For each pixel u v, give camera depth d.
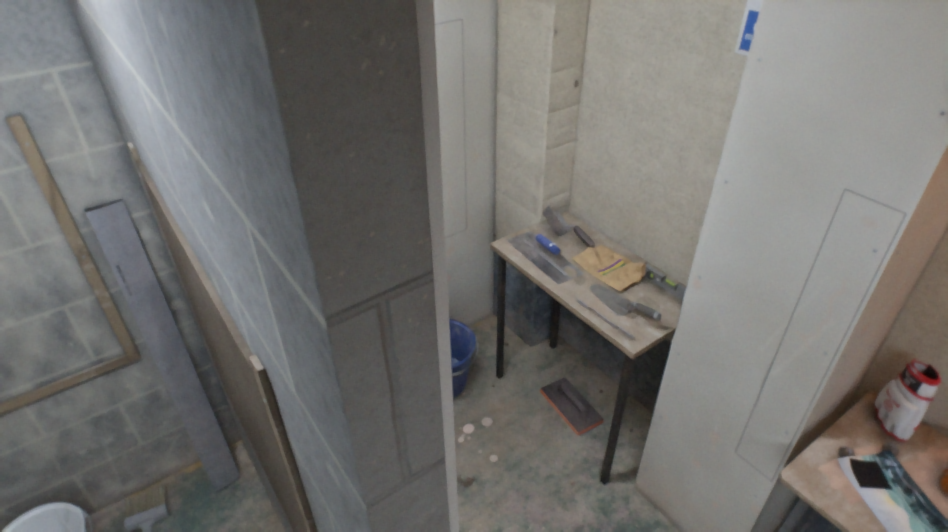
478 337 2.957
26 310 1.734
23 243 1.644
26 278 1.692
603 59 2.080
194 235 0.946
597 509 2.217
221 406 2.330
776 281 1.446
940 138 1.064
